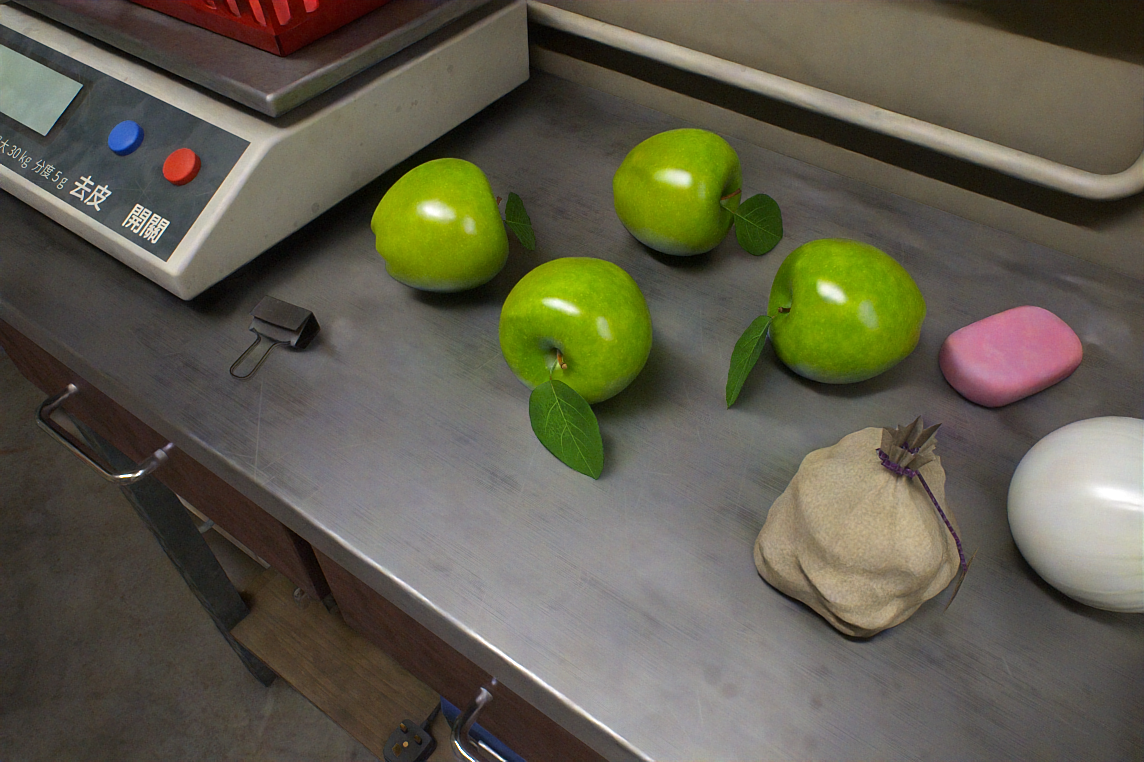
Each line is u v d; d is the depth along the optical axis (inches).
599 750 13.23
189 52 18.92
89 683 46.98
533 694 13.47
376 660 40.60
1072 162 19.26
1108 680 13.11
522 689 13.66
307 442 16.33
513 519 15.13
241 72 18.28
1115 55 17.47
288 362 17.82
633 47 23.47
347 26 19.84
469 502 15.38
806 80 21.87
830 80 21.48
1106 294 19.37
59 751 44.46
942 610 13.92
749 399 17.12
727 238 20.78
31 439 58.95
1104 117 18.30
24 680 47.09
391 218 17.55
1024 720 12.68
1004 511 15.27
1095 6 17.15
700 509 15.28
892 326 15.51
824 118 22.23
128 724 45.43
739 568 14.45
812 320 15.57
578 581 14.28
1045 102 18.81
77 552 52.73
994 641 13.55
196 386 17.34
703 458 16.08
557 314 14.94
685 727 12.60
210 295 19.28
